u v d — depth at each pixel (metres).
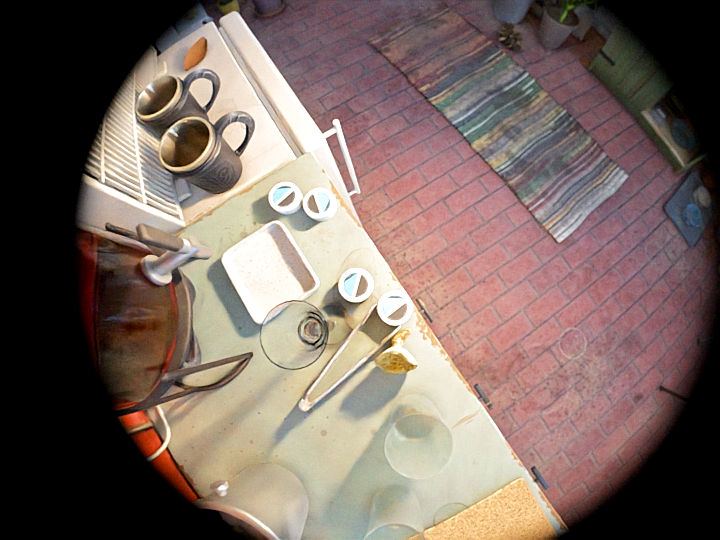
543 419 1.176
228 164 0.433
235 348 0.406
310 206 0.431
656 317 1.264
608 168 1.405
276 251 0.431
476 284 1.292
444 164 1.404
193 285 0.400
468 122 1.442
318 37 1.563
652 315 1.266
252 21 1.598
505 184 1.388
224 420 0.385
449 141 1.429
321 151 0.522
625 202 1.381
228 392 0.393
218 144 0.397
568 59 1.558
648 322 1.260
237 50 0.549
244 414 0.388
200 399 0.390
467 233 1.337
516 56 1.550
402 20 1.594
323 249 0.436
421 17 1.590
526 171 1.394
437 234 1.333
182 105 0.416
